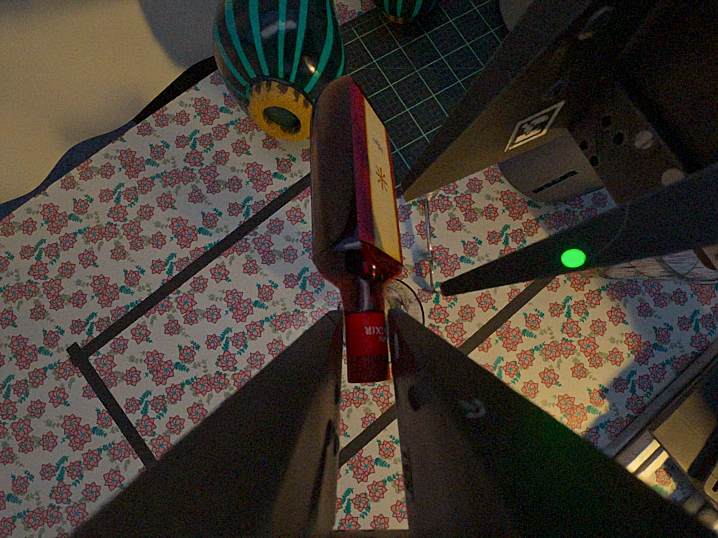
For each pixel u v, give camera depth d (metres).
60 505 0.296
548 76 0.068
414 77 0.355
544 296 0.330
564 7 0.055
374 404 0.313
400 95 0.352
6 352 0.313
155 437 0.306
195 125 0.347
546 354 0.323
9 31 0.225
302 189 0.339
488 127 0.082
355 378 0.094
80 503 0.297
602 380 0.320
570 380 0.320
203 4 0.302
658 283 0.334
